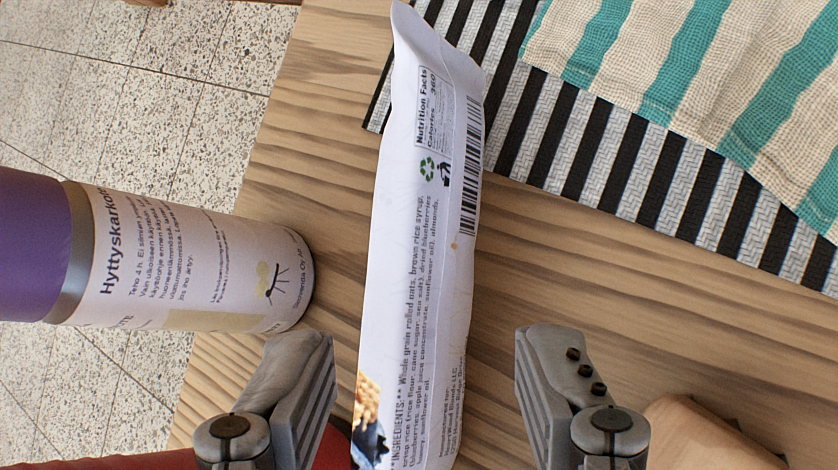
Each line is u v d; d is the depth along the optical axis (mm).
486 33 236
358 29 273
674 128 193
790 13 167
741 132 174
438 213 190
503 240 223
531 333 123
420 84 184
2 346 1578
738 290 179
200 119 1215
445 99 193
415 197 181
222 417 96
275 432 98
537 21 224
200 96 1229
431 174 187
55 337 1414
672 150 193
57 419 1371
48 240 166
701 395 180
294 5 1123
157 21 1361
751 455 135
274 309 247
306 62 287
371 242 185
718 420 146
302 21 293
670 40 196
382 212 184
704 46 190
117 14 1472
